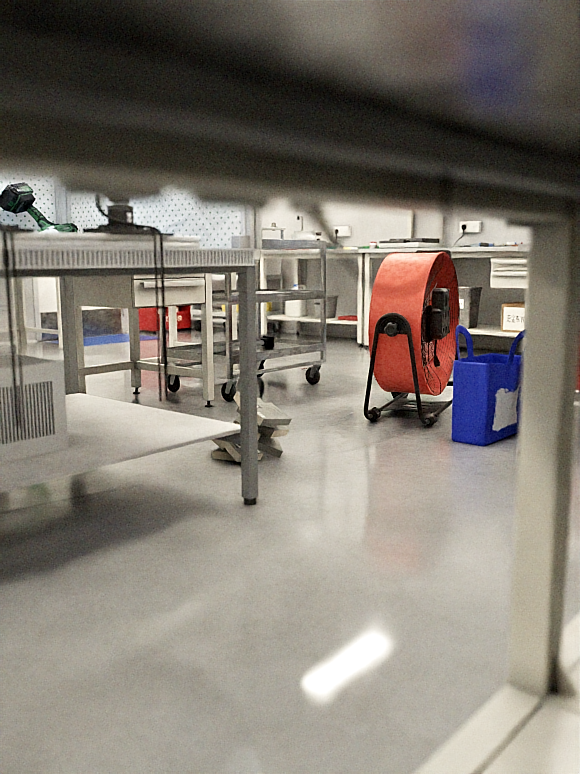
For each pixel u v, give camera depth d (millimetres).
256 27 323
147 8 298
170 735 1144
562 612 1014
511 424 3047
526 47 356
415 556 1827
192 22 316
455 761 873
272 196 535
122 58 345
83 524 2059
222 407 3675
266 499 2265
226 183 466
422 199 640
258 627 1479
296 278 7133
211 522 2070
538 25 322
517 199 779
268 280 7482
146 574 1730
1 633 1460
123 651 1391
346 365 5099
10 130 357
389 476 2498
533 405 957
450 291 3610
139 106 355
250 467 2188
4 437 1828
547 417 946
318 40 343
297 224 7142
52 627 1483
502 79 420
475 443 2905
